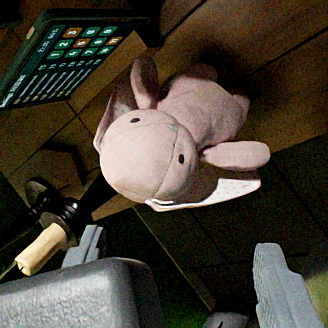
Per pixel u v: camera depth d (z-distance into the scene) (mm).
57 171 840
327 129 438
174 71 533
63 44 458
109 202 800
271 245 187
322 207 1519
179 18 489
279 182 1589
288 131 469
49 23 398
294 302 151
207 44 481
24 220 911
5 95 535
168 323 2757
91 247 191
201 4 462
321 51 402
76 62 529
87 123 716
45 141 844
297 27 406
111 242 2720
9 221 3781
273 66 442
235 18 443
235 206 1807
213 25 464
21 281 52
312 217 1574
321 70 411
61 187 900
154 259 2479
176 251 2274
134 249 2570
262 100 471
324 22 387
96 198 535
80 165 797
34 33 407
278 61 436
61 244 482
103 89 594
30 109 819
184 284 2402
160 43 517
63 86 601
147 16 481
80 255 183
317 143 1404
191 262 2233
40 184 940
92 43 490
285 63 432
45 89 580
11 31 727
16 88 528
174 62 526
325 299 495
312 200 1532
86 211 501
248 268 1956
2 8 671
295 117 455
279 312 148
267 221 1729
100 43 501
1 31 747
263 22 425
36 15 659
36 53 450
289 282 161
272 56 437
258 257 191
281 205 1639
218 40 469
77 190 859
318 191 1496
